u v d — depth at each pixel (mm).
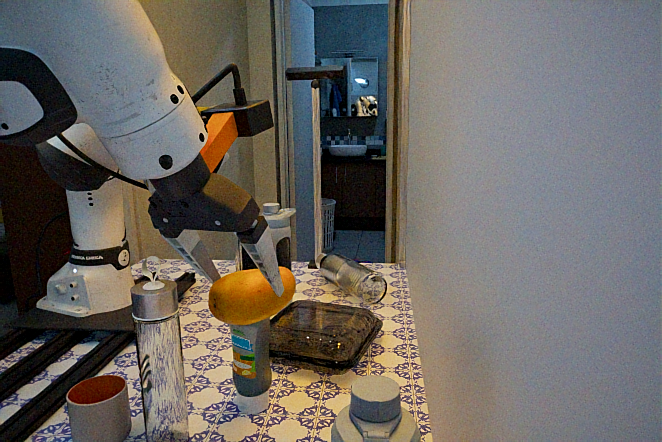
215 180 483
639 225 149
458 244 493
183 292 1295
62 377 835
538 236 244
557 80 220
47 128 399
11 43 368
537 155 247
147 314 640
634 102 153
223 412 783
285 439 717
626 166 157
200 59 2364
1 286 3354
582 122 192
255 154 3270
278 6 3049
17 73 366
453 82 538
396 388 379
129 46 376
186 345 1010
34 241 2130
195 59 2305
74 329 1014
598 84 178
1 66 366
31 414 734
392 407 367
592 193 182
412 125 1239
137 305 641
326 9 5369
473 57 422
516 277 283
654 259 141
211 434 730
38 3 344
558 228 217
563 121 212
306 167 3695
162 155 424
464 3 471
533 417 249
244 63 3050
